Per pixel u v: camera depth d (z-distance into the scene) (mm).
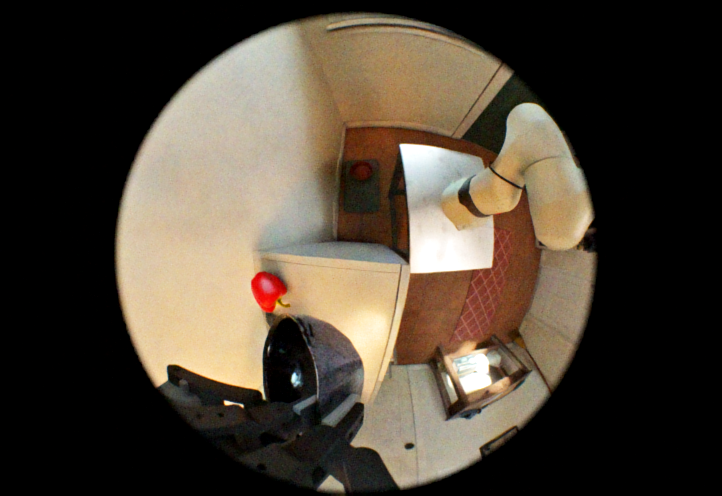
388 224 1009
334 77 347
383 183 969
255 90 105
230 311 214
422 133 826
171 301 68
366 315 257
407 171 367
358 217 1039
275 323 110
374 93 495
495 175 130
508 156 83
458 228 355
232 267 233
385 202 989
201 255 147
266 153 269
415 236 393
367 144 934
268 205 341
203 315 136
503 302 871
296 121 333
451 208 324
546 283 522
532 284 727
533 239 678
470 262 368
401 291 241
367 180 980
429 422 386
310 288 270
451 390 649
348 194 1021
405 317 1084
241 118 132
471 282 933
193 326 104
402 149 356
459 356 843
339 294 260
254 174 255
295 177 449
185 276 108
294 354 121
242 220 253
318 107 429
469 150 754
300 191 506
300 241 563
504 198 137
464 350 1019
